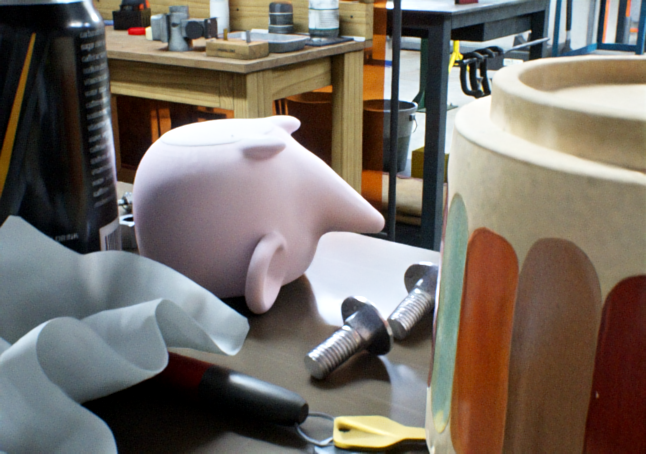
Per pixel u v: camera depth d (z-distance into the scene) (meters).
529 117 0.250
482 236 0.257
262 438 0.325
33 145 0.355
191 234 0.422
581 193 0.225
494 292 0.254
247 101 1.870
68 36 0.350
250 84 1.867
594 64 0.323
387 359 0.384
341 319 0.423
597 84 0.323
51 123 0.355
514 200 0.242
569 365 0.237
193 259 0.426
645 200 0.215
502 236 0.248
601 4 4.834
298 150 0.448
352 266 0.489
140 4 2.427
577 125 0.235
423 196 2.740
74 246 0.374
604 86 0.319
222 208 0.418
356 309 0.380
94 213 0.378
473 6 2.625
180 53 1.963
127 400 0.352
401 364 0.380
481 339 0.262
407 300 0.407
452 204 0.278
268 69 1.909
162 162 0.431
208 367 0.342
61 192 0.365
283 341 0.401
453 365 0.278
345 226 0.452
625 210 0.218
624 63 0.326
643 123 0.222
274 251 0.416
